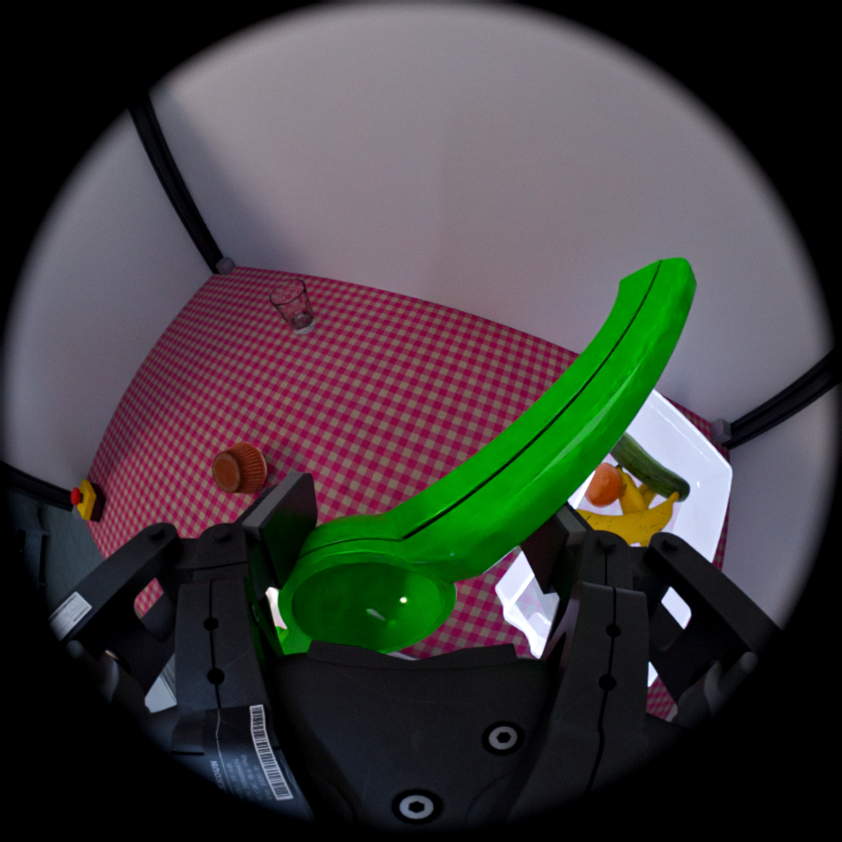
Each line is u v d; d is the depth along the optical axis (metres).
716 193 0.115
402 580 0.107
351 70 0.153
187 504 0.357
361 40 0.110
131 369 0.461
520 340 0.468
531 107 0.157
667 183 0.151
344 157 0.283
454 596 0.087
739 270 0.161
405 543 0.078
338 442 0.400
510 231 0.317
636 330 0.063
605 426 0.059
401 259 0.438
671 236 0.200
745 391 0.278
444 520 0.074
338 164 0.296
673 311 0.056
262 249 0.520
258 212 0.417
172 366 0.476
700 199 0.137
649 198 0.181
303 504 0.085
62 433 0.281
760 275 0.139
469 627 0.293
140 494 0.358
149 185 0.283
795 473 0.160
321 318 0.500
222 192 0.375
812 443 0.128
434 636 0.289
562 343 0.454
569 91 0.120
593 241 0.271
